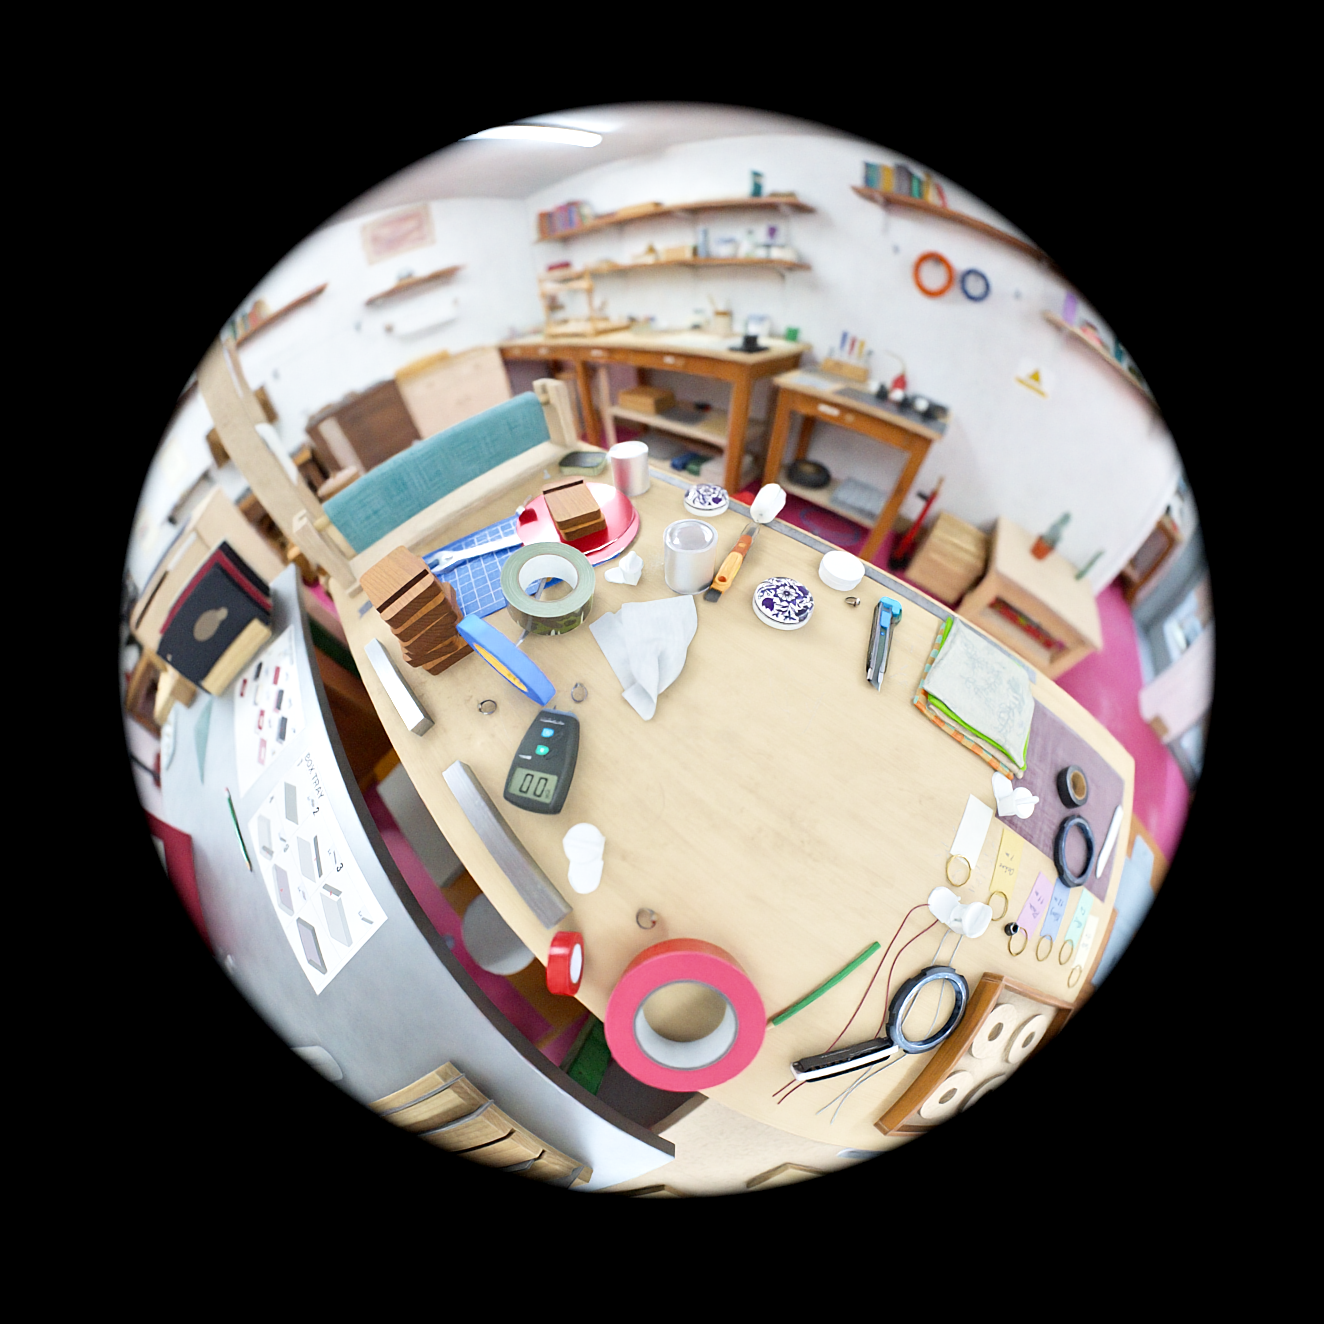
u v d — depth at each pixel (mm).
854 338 1213
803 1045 187
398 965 204
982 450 1219
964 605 1355
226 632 363
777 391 1778
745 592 477
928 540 1423
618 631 436
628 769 345
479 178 808
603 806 324
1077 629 917
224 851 221
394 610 335
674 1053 179
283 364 1062
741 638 432
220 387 184
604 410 2100
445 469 560
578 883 281
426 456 520
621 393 2000
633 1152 107
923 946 223
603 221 1235
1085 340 407
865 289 1048
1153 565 1149
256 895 203
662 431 2579
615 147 729
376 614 490
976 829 278
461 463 578
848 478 1717
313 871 241
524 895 257
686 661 416
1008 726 323
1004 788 295
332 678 868
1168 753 799
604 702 389
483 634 290
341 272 910
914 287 892
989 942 207
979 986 178
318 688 391
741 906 268
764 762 343
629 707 385
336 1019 145
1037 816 269
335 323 1180
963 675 367
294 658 409
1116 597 1560
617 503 594
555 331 1715
